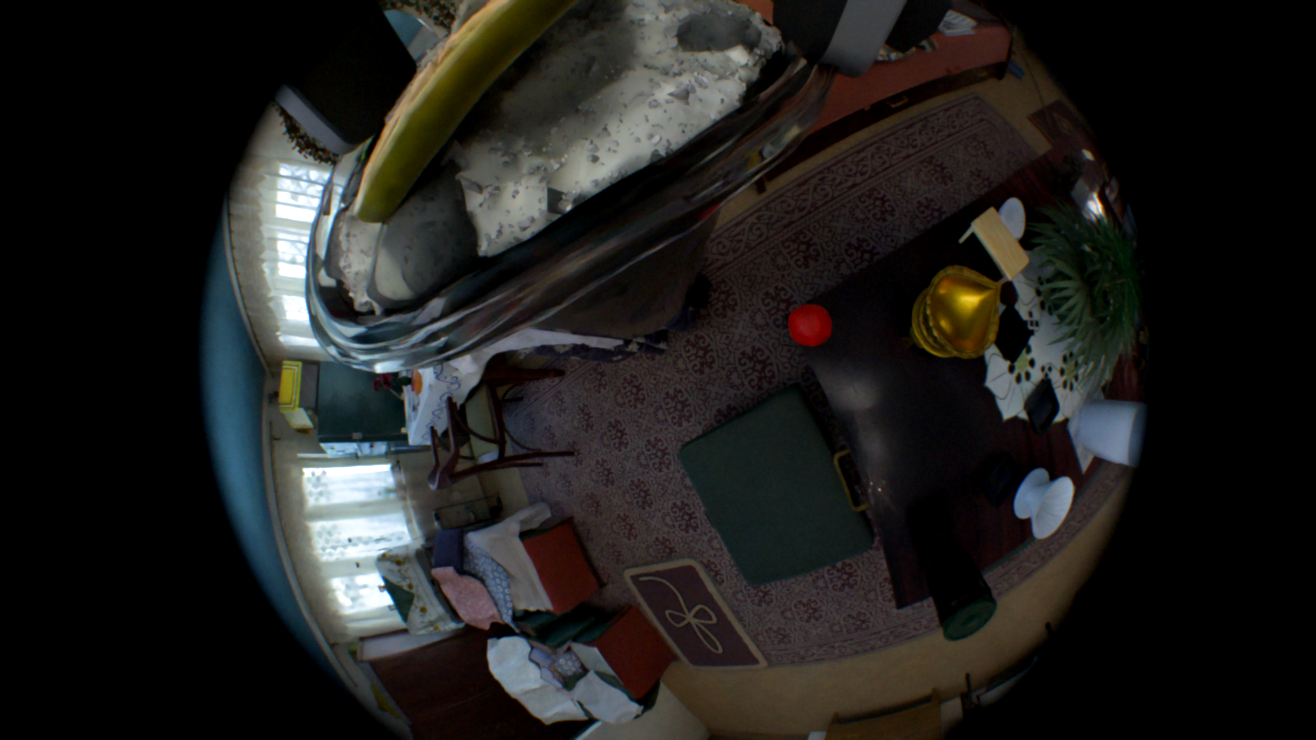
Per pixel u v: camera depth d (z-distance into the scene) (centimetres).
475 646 91.5
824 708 52.2
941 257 28.5
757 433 59.2
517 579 108.7
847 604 69.8
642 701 72.7
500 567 103.3
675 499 114.0
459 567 98.0
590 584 120.4
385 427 133.2
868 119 72.1
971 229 22.2
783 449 55.8
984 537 19.3
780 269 98.8
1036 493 12.9
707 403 110.3
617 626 102.8
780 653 77.4
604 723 59.2
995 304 16.8
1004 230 18.0
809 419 54.2
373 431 122.8
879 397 33.3
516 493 185.0
